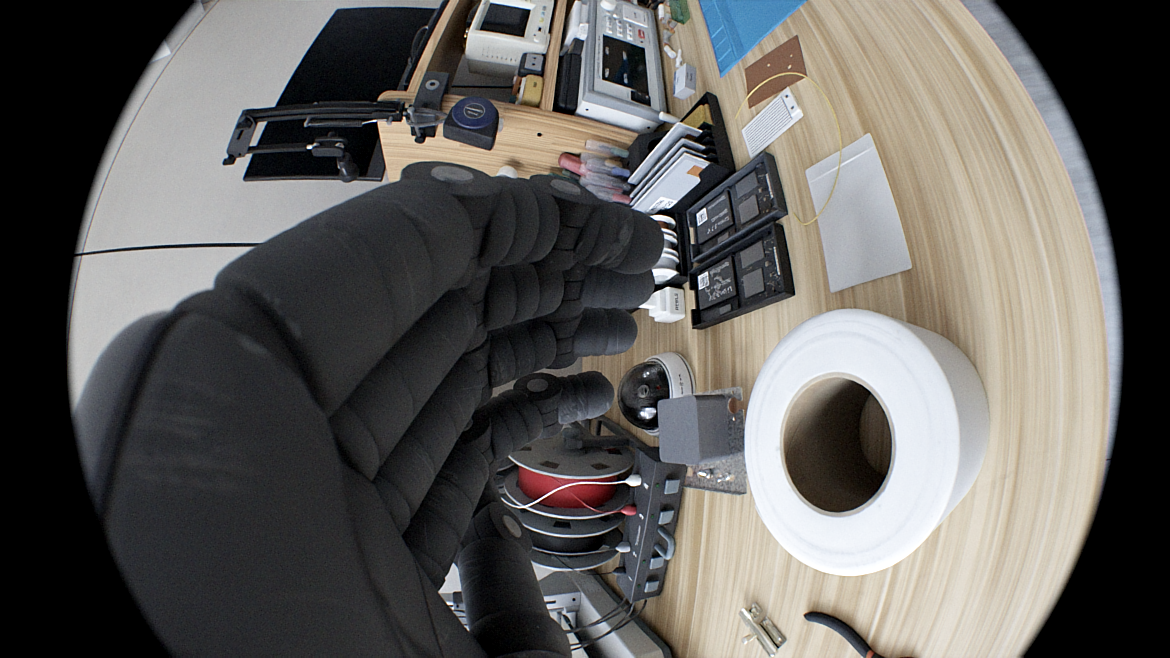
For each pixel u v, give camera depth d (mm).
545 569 830
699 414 354
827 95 267
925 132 179
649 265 67
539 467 487
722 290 422
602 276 83
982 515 133
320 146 451
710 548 407
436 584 59
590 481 502
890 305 230
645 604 489
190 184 541
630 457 562
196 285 561
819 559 168
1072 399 81
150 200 464
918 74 166
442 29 464
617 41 540
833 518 166
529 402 100
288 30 649
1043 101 230
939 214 182
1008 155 113
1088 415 66
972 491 146
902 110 193
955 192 165
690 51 493
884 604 185
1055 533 71
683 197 473
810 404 215
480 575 70
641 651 417
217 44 512
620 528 640
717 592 378
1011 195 120
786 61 307
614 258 63
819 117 282
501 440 92
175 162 503
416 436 59
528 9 551
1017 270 125
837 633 215
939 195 179
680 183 446
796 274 328
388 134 511
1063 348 91
